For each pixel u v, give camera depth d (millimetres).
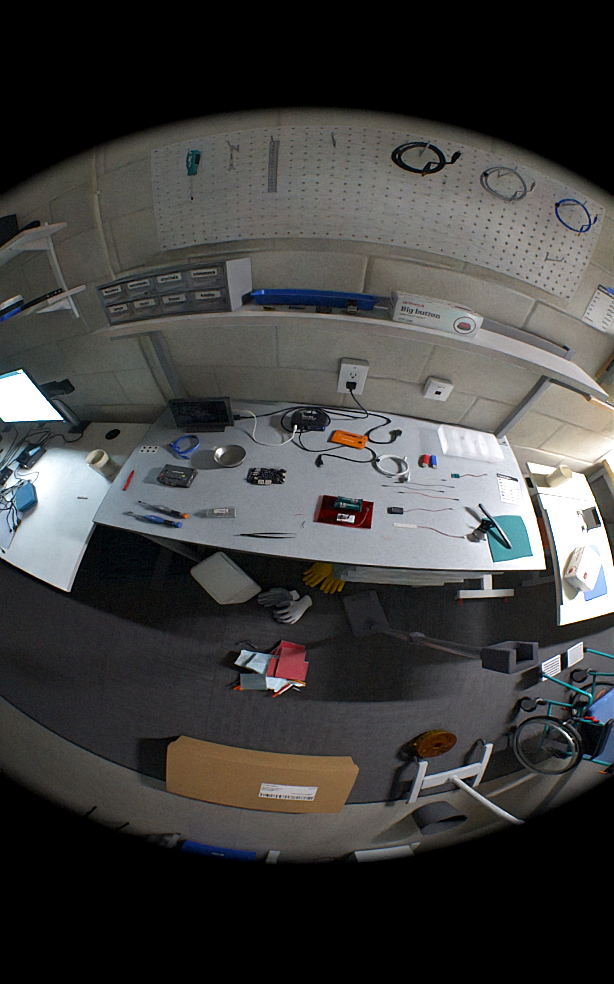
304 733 781
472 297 402
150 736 660
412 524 601
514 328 421
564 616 511
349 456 716
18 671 693
